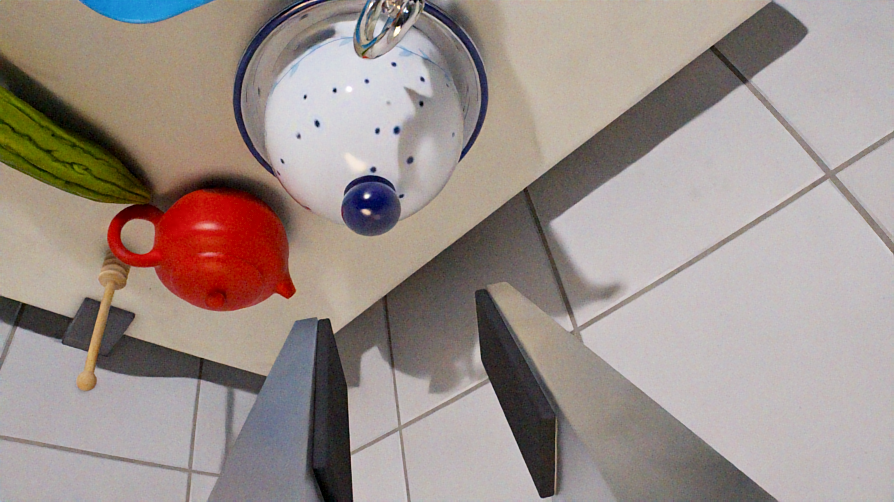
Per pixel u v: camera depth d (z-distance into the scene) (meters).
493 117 0.320
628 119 0.415
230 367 0.601
